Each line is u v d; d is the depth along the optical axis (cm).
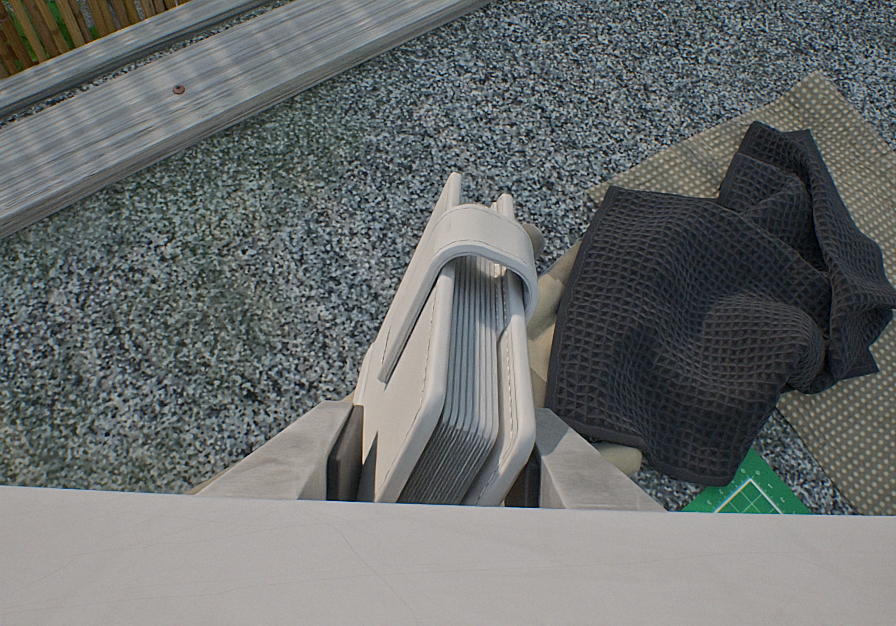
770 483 41.7
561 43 54.9
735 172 48.2
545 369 40.2
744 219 45.7
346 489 11.7
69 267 42.3
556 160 50.0
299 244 44.8
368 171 47.7
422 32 53.2
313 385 41.0
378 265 44.8
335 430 11.8
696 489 41.1
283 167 47.1
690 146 51.6
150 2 61.4
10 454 37.4
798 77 56.5
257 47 48.9
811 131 53.3
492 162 49.2
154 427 38.9
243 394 40.3
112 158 43.8
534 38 54.8
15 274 41.7
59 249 42.7
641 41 56.0
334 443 11.5
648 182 49.8
